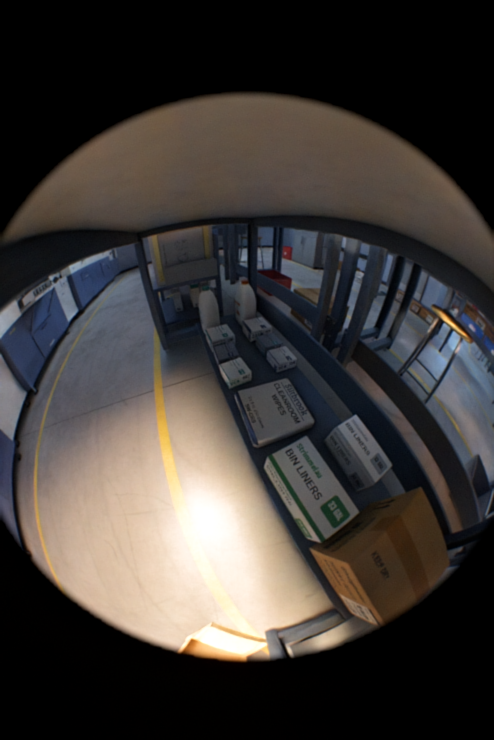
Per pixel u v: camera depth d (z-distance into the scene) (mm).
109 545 334
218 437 760
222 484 615
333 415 665
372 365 741
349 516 304
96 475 559
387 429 468
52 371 1068
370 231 281
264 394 689
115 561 284
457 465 282
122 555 321
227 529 488
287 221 543
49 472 464
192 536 456
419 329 1622
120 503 498
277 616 180
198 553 407
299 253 3173
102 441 691
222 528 490
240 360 801
